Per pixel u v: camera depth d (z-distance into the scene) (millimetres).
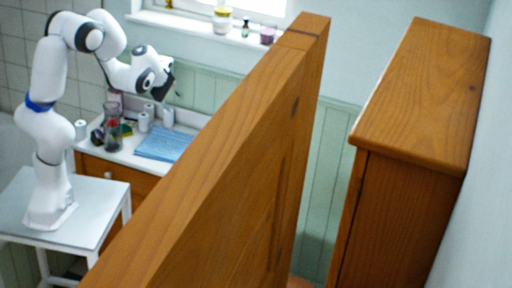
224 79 2482
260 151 507
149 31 2475
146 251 349
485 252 399
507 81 602
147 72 2188
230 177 437
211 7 2434
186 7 2471
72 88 2792
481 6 1965
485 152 623
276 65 546
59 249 2041
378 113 885
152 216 373
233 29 2430
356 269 990
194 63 2477
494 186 460
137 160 2434
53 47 1776
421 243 914
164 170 2403
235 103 486
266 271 760
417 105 920
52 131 1861
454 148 838
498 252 345
